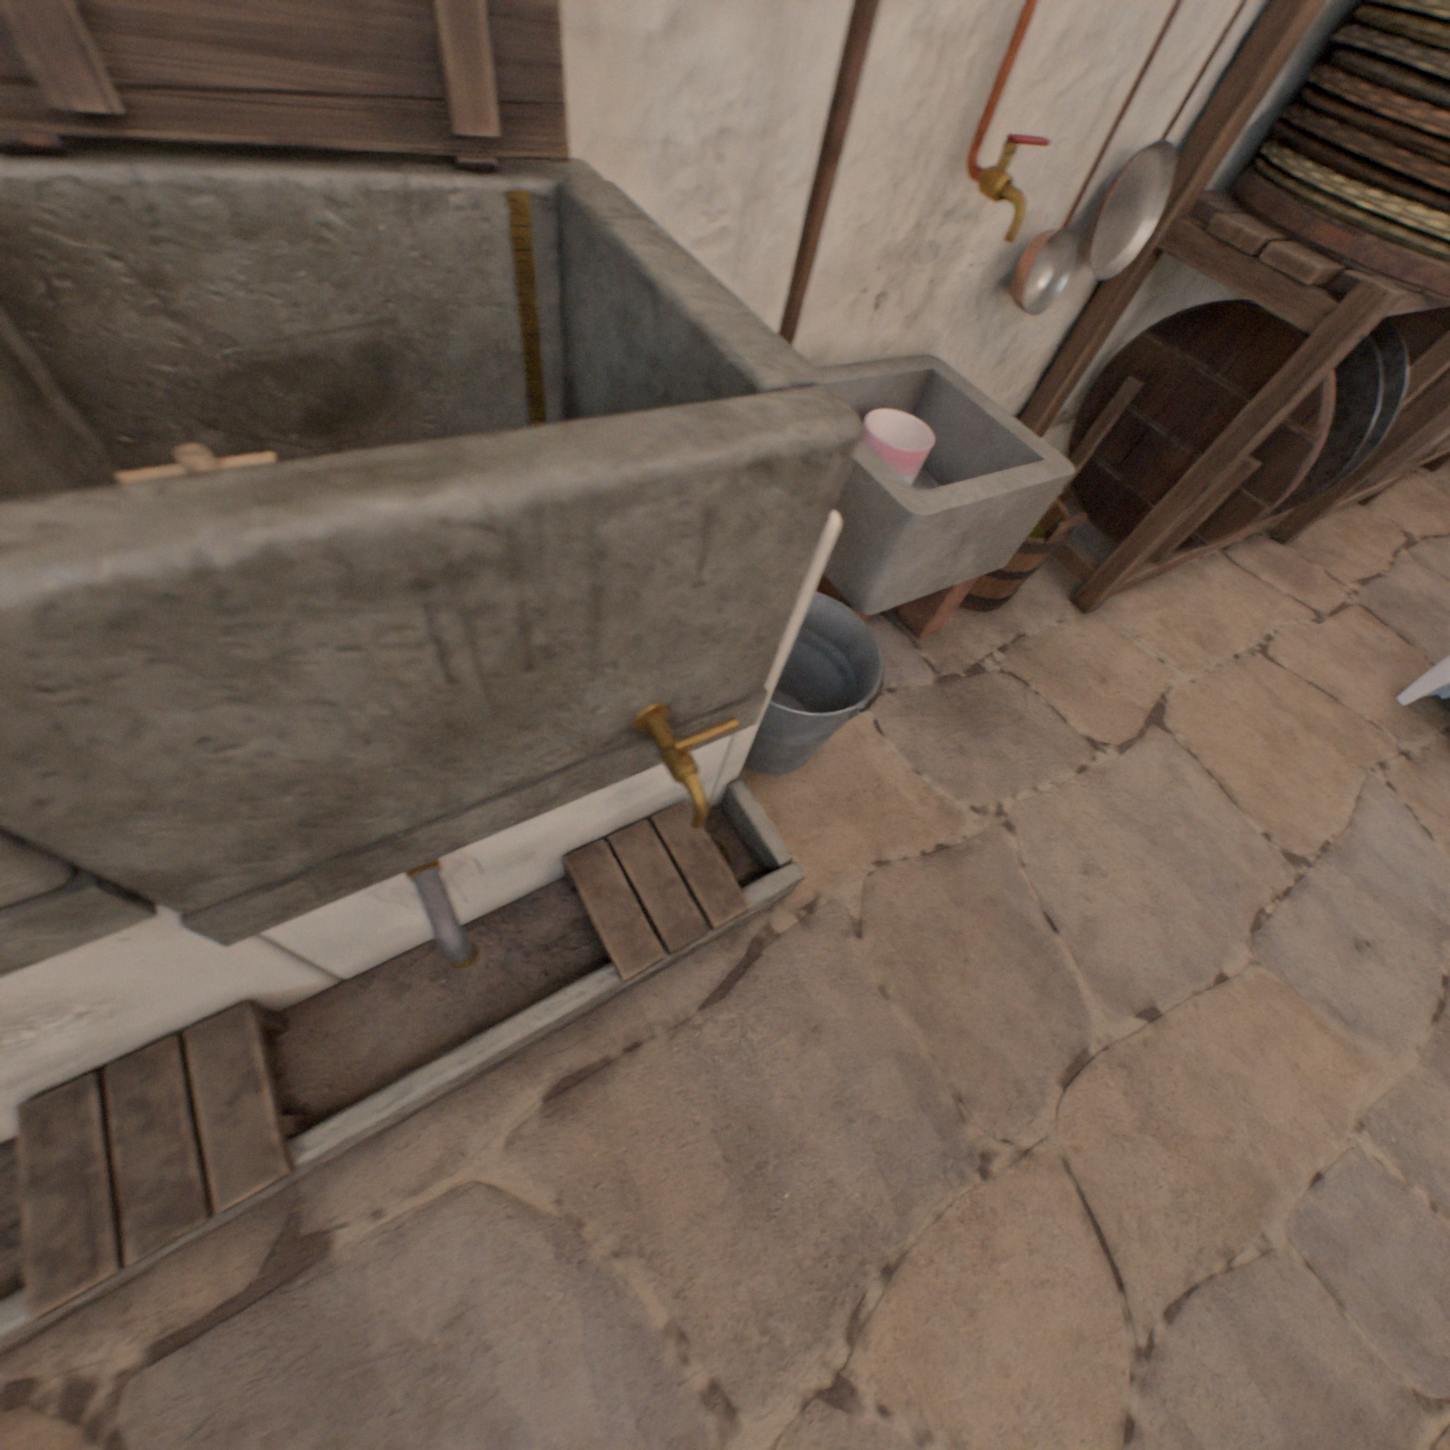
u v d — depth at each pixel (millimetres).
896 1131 862
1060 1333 772
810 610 1094
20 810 326
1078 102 960
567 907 912
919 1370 728
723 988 928
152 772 351
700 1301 726
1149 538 1408
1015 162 986
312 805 448
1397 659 1767
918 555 994
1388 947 1197
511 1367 668
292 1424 618
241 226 506
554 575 395
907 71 795
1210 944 1126
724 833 1026
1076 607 1622
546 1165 770
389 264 575
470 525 333
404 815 522
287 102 469
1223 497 1438
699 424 395
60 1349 616
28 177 433
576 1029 857
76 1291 549
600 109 663
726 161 767
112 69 419
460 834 601
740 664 629
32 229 451
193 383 569
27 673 274
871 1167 833
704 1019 897
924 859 1113
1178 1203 878
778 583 544
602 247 560
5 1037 522
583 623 447
